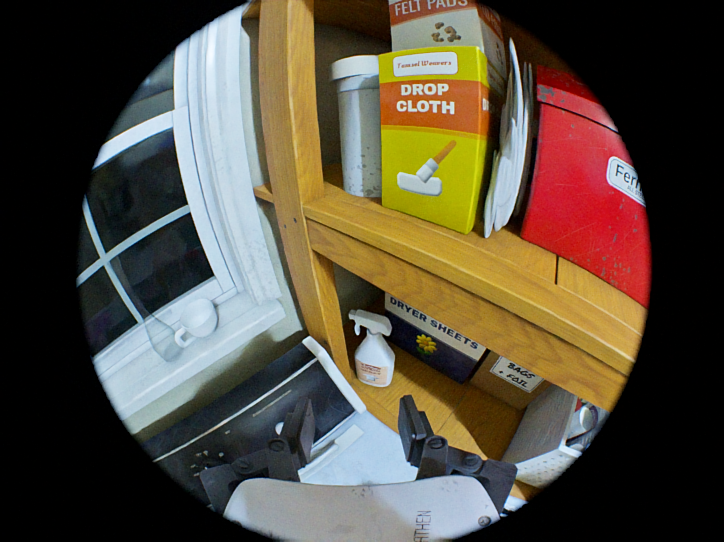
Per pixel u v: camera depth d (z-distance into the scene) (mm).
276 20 132
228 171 325
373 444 376
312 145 241
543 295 122
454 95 132
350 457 351
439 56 117
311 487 53
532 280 136
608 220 104
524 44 212
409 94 156
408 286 202
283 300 553
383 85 167
